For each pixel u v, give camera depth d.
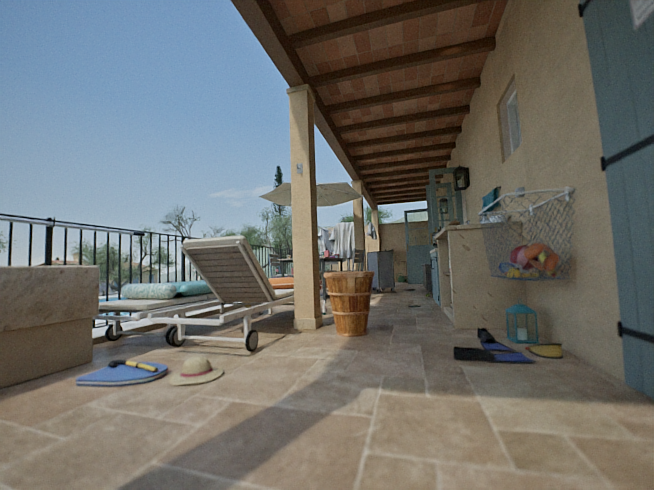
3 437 0.937
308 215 2.664
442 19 2.357
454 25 2.426
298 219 2.691
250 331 1.937
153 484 0.729
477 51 2.614
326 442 0.900
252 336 1.940
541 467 0.735
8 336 1.398
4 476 0.745
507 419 0.979
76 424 1.030
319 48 2.655
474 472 0.735
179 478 0.751
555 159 1.691
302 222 2.678
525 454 0.792
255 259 2.157
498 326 2.282
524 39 1.968
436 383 1.315
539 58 1.782
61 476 0.753
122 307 2.052
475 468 0.752
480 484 0.692
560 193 1.662
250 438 0.934
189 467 0.795
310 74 3.020
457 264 2.399
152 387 1.372
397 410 1.085
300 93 2.764
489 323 2.303
